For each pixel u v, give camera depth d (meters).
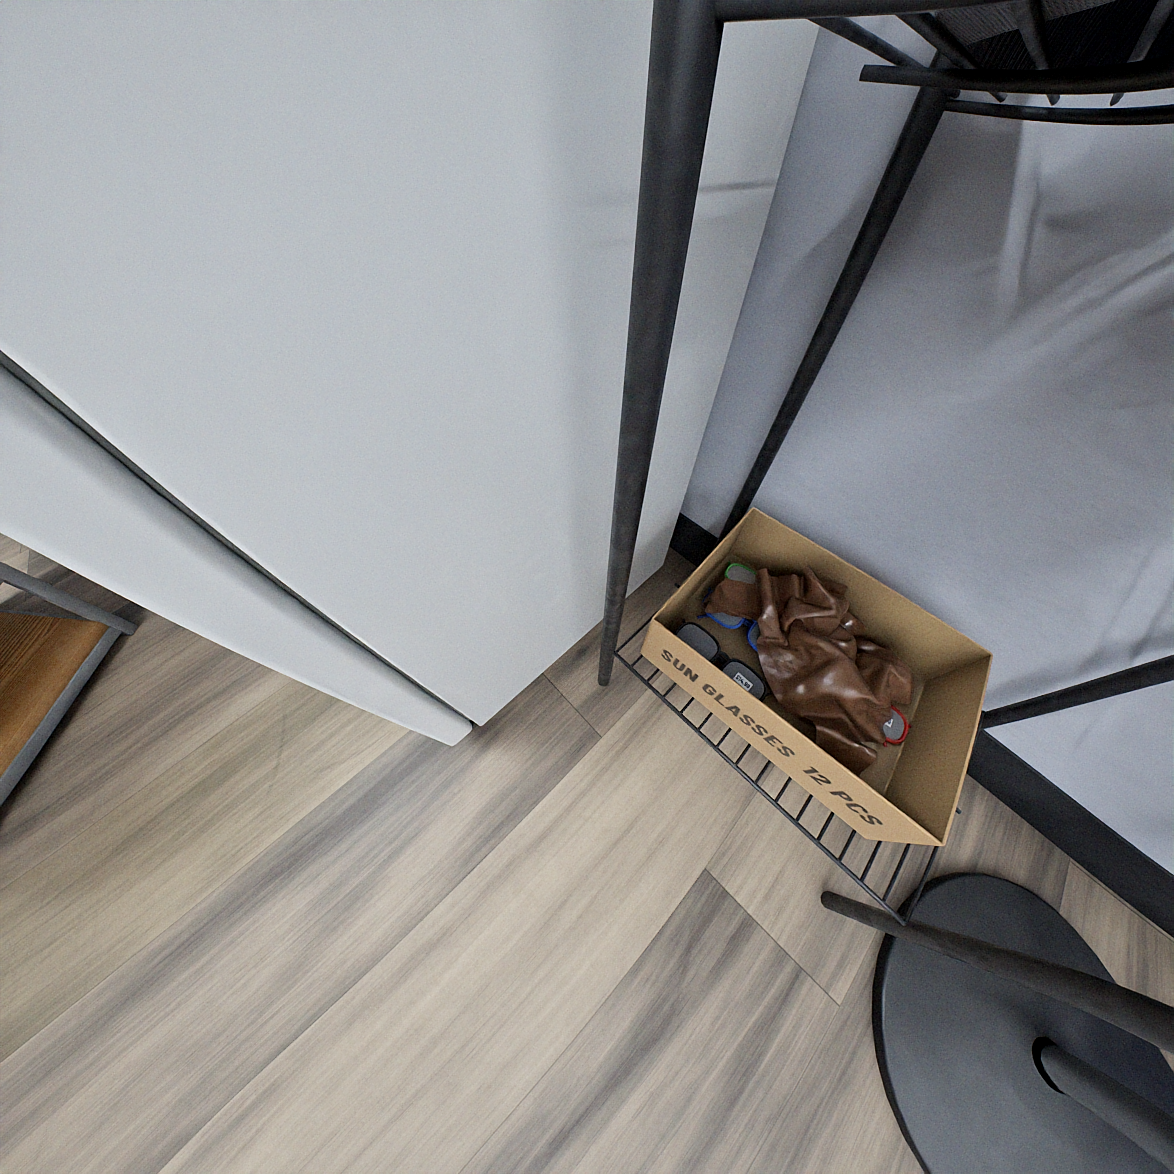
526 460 0.249
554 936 0.415
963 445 0.311
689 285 0.252
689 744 0.544
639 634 0.647
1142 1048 0.316
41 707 0.490
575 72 0.123
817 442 0.416
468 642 0.346
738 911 0.428
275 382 0.124
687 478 0.495
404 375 0.157
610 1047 0.356
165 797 0.480
